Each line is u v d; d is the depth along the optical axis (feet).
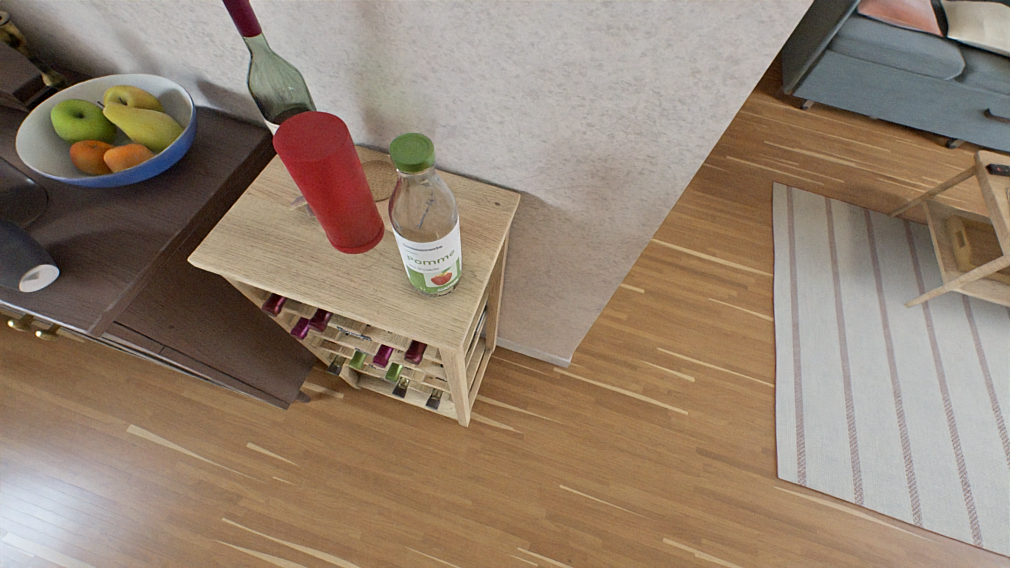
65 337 4.556
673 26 1.442
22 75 2.444
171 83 2.352
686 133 1.781
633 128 1.841
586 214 2.438
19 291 1.964
